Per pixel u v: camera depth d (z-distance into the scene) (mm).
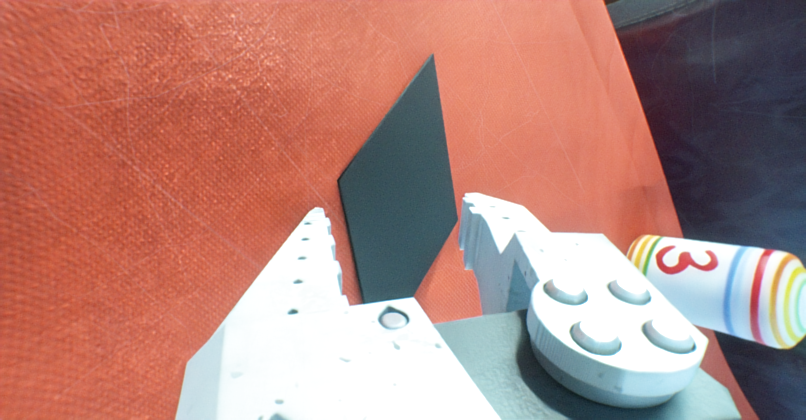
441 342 54
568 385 52
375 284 137
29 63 83
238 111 108
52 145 85
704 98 314
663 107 334
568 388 52
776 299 201
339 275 82
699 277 222
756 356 537
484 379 54
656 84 324
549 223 202
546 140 195
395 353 52
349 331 55
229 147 108
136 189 95
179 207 101
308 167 122
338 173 128
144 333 98
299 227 104
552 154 199
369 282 135
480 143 167
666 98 327
